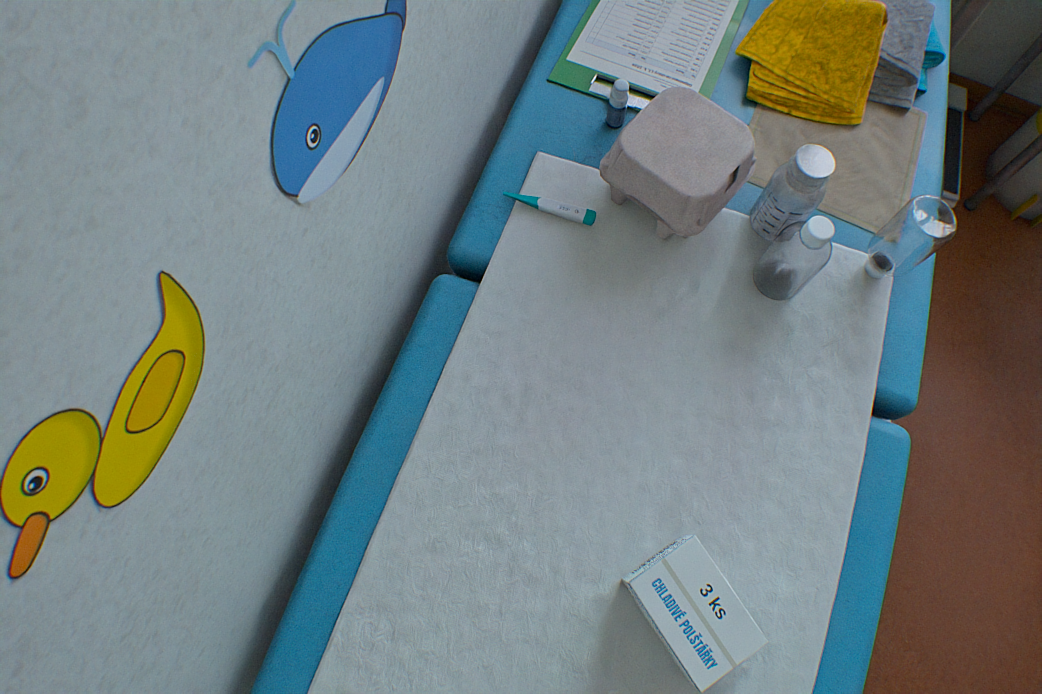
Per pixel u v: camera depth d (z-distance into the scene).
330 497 0.754
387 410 0.693
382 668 0.595
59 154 0.259
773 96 0.835
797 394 0.695
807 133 0.826
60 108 0.251
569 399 0.695
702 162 0.681
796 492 0.656
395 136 0.603
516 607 0.617
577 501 0.656
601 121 0.835
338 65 0.461
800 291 0.741
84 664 0.372
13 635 0.302
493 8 0.746
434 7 0.588
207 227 0.380
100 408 0.334
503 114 0.944
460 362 0.711
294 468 0.624
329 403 0.660
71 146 0.264
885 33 0.824
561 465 0.669
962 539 1.264
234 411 0.480
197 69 0.326
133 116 0.294
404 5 0.527
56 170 0.260
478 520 0.648
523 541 0.640
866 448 0.674
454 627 0.611
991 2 1.434
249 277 0.443
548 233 0.772
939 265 1.502
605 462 0.670
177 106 0.321
